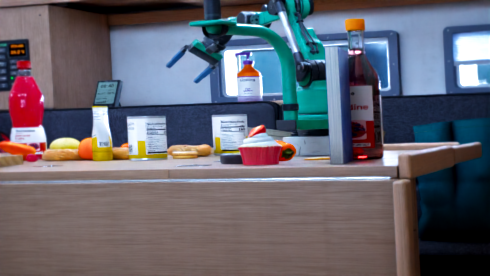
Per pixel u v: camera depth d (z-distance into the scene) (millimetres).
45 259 1668
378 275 1482
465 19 3215
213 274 1569
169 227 1591
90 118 3149
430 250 2257
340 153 1575
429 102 2800
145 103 3599
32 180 1696
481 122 2283
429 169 1606
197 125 3027
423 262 2255
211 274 1570
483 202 2285
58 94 3295
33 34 3280
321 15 3371
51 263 1664
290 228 1524
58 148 2381
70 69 3370
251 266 1548
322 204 1506
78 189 1642
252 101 2988
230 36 2415
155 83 3583
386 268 1478
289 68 1903
